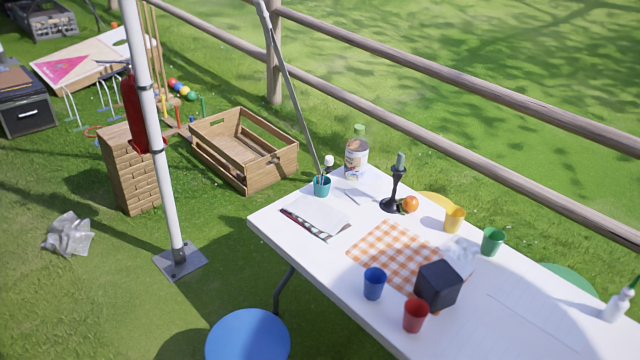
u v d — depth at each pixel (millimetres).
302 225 1541
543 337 1233
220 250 2156
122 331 1770
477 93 2122
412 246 1495
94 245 2138
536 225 2416
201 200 2454
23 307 1835
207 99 3400
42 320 1790
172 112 3208
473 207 2530
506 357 1175
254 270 2065
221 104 3353
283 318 1860
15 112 2774
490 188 2686
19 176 2540
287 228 1536
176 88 3465
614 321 1276
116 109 3240
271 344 1426
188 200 2449
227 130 2938
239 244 2196
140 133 1687
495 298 1334
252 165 2408
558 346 1213
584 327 1267
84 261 2053
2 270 1985
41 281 1947
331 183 1762
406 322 1198
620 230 1880
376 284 1332
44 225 2230
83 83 3407
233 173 2594
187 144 2910
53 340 1722
